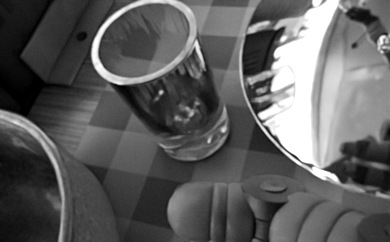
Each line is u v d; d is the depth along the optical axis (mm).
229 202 97
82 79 287
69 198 156
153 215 224
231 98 248
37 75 285
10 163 228
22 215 229
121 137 255
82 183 174
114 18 186
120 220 228
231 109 244
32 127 176
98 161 250
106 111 267
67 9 300
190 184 103
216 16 283
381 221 85
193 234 98
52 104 283
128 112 262
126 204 232
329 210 89
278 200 94
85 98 278
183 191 100
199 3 293
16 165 229
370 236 80
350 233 83
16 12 263
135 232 222
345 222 85
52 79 290
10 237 225
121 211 230
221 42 270
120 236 223
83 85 284
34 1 276
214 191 99
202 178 228
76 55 295
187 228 97
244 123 237
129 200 232
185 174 231
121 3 314
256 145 229
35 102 288
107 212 187
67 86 287
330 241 84
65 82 285
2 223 230
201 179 227
